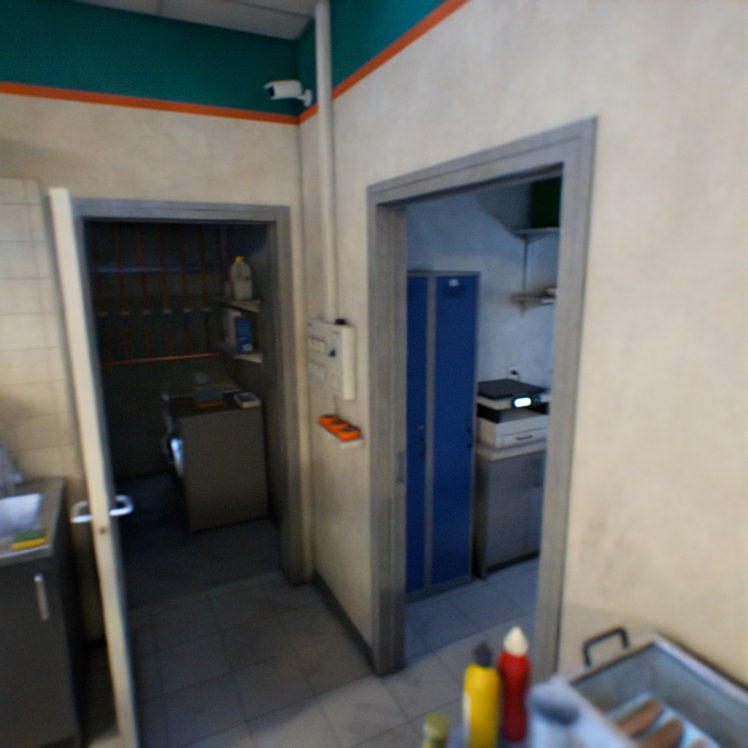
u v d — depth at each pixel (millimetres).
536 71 1201
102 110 2228
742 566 900
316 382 2575
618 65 1015
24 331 2240
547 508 1296
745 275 850
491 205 3191
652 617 1070
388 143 1834
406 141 1728
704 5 865
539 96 1200
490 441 3006
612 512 1134
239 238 3985
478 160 1398
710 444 929
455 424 2800
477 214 3158
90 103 2204
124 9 2194
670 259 961
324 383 2476
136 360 4446
